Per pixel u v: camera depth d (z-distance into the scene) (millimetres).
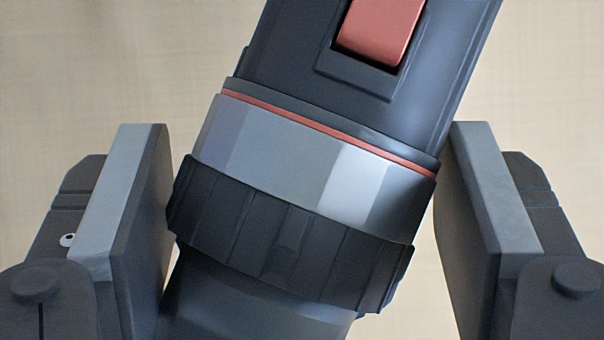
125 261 99
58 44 253
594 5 251
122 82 254
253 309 112
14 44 253
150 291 114
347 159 106
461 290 114
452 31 110
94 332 84
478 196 107
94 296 89
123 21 252
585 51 253
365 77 107
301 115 107
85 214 104
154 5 252
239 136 110
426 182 115
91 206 106
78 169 121
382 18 104
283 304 110
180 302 117
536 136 255
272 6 114
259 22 115
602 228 258
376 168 108
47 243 106
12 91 255
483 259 100
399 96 109
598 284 88
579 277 89
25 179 257
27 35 253
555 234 107
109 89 254
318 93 108
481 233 101
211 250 109
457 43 112
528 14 252
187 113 255
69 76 254
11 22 252
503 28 252
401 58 110
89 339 83
